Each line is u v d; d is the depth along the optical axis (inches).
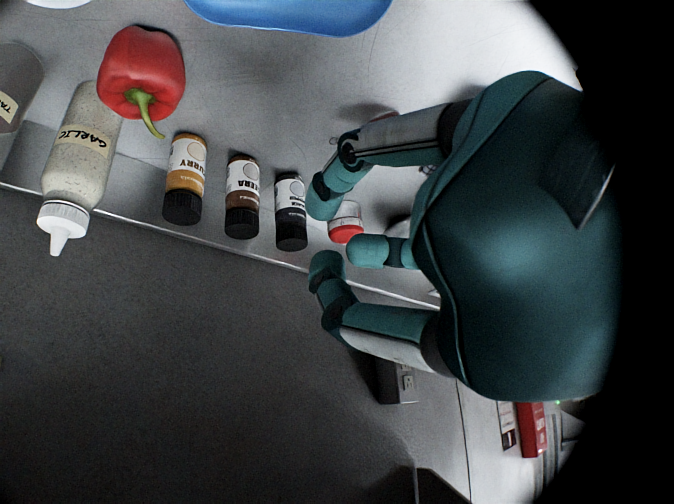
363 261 7.64
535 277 2.35
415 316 4.02
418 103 14.39
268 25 10.41
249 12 10.50
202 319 17.93
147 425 14.41
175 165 15.18
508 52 11.50
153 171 18.38
